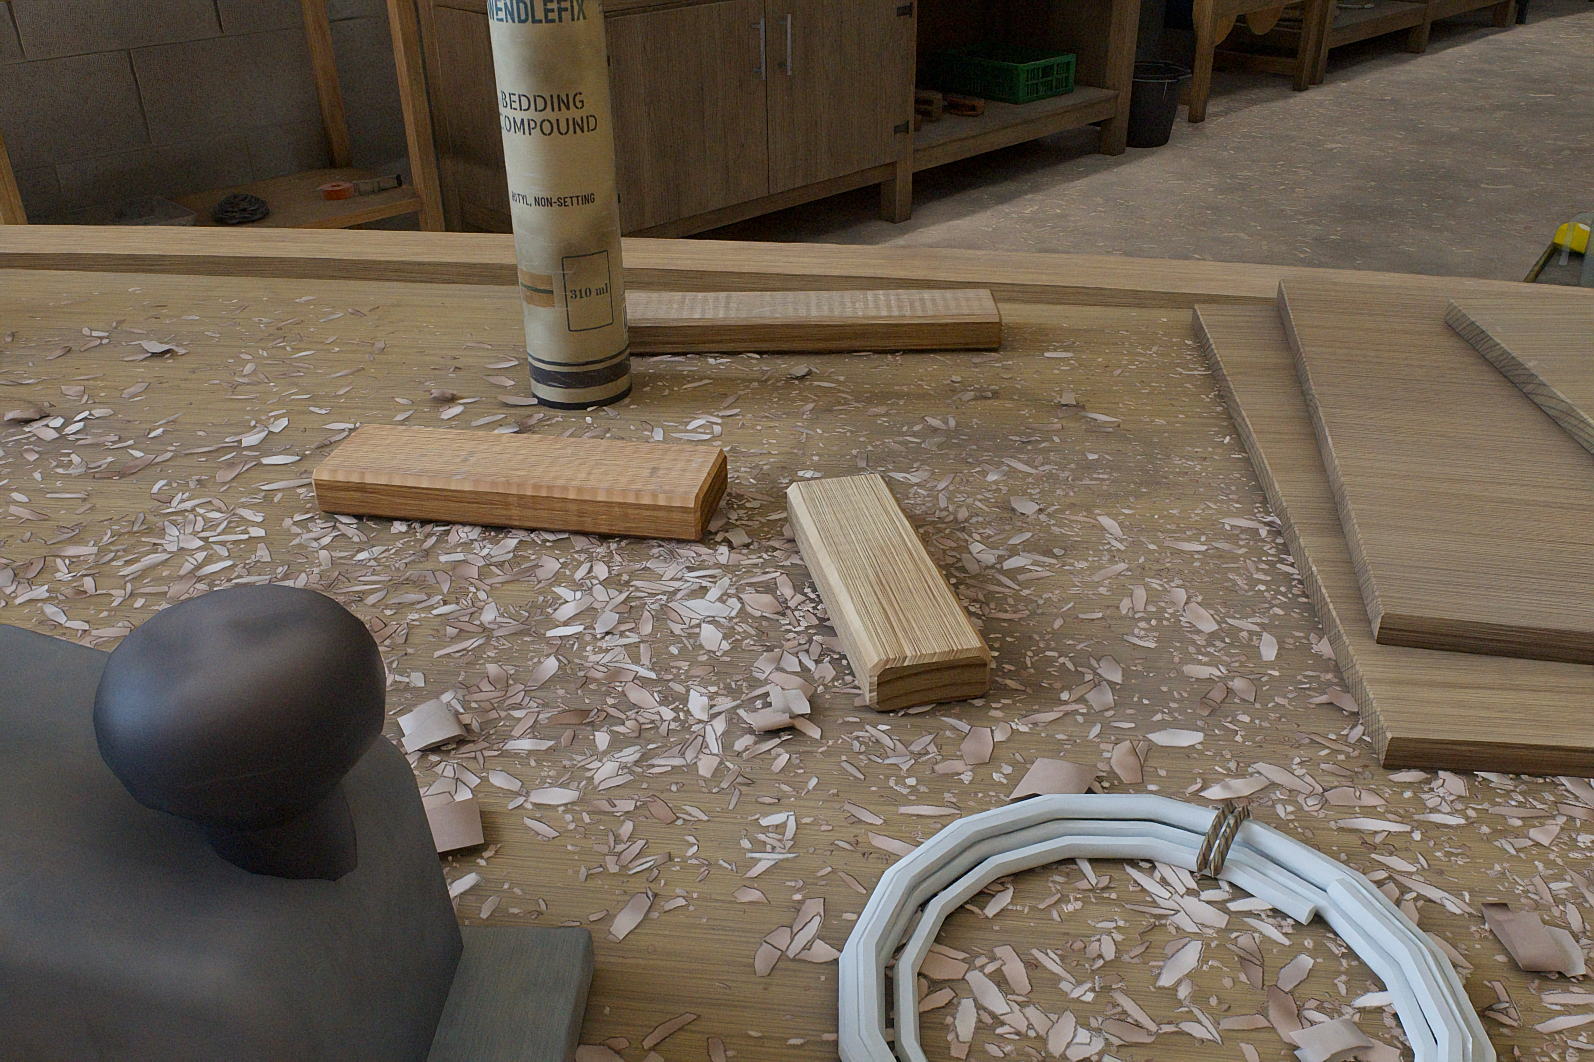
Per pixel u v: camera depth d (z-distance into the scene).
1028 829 0.376
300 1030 0.245
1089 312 0.754
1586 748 0.395
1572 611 0.436
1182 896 0.359
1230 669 0.452
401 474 0.538
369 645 0.257
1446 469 0.526
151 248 0.920
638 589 0.501
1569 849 0.375
